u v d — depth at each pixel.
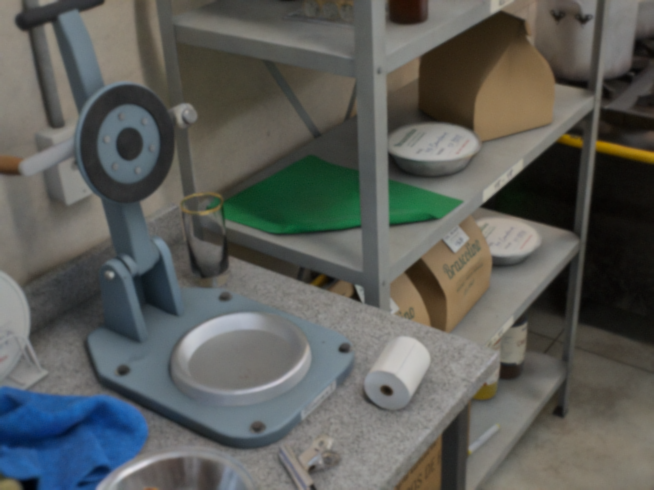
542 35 2.469
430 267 1.841
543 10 2.438
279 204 1.644
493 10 1.510
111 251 1.474
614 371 2.647
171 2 1.564
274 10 1.480
